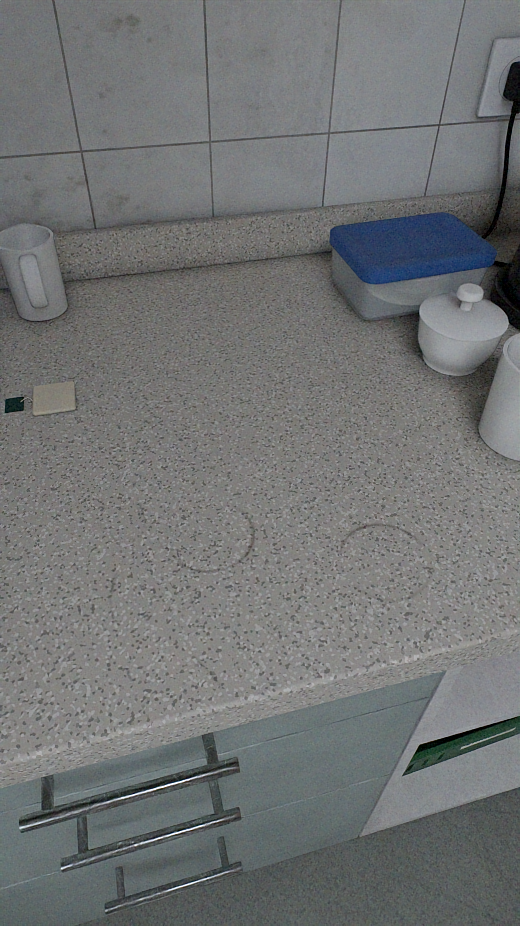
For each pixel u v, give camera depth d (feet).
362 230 2.441
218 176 2.460
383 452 1.867
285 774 2.191
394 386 2.095
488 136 2.639
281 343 2.265
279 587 1.522
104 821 2.036
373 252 2.322
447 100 2.485
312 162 2.519
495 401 1.795
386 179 2.656
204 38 2.118
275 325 2.349
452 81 2.437
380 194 2.698
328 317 2.394
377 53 2.294
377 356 2.217
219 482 1.769
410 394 2.066
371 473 1.804
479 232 2.910
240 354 2.212
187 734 1.360
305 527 1.657
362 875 3.569
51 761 1.272
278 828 2.725
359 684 1.417
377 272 2.194
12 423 1.933
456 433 1.932
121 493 1.733
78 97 2.143
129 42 2.070
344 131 2.465
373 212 2.692
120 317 2.371
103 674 1.357
